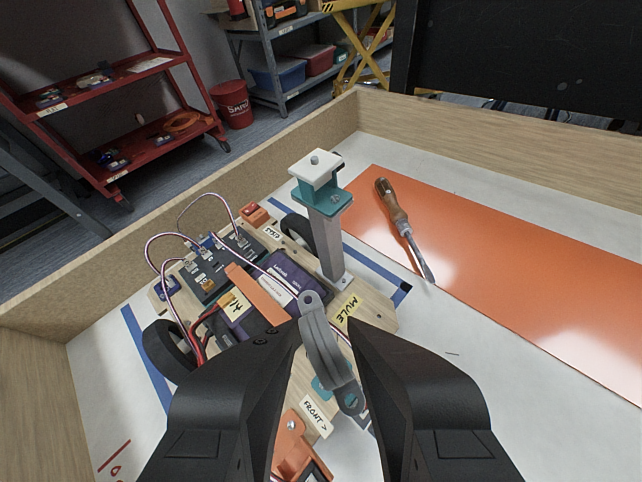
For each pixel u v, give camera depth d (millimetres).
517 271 313
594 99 418
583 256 313
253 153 425
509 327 274
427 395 60
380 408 92
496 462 52
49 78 1279
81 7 1242
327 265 255
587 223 345
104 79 1155
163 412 276
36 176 974
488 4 435
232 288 284
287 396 219
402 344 89
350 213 424
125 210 1433
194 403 61
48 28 1202
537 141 368
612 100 405
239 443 59
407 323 296
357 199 443
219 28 1703
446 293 312
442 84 566
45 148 1390
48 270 1207
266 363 79
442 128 455
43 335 324
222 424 60
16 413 233
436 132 468
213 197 407
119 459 254
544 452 211
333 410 207
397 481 77
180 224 388
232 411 60
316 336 112
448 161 476
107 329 355
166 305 300
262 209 359
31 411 245
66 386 300
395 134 535
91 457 259
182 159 1722
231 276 273
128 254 352
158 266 396
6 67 1171
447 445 55
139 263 370
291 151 482
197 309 290
